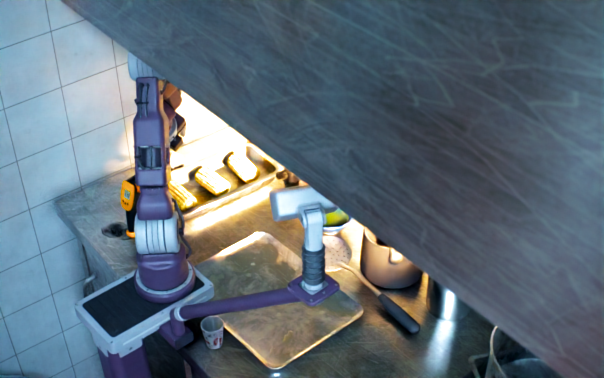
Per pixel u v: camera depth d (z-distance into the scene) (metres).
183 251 1.712
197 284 1.756
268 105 0.558
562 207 0.379
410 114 0.443
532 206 0.395
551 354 0.424
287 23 0.502
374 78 0.456
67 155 2.098
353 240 1.987
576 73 0.343
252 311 1.804
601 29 0.323
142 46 0.685
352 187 0.516
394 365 1.679
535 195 0.391
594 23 0.325
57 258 2.235
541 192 0.387
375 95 0.461
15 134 1.972
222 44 0.576
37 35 1.884
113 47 2.031
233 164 2.177
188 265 1.768
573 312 0.399
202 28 0.590
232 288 1.862
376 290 1.821
